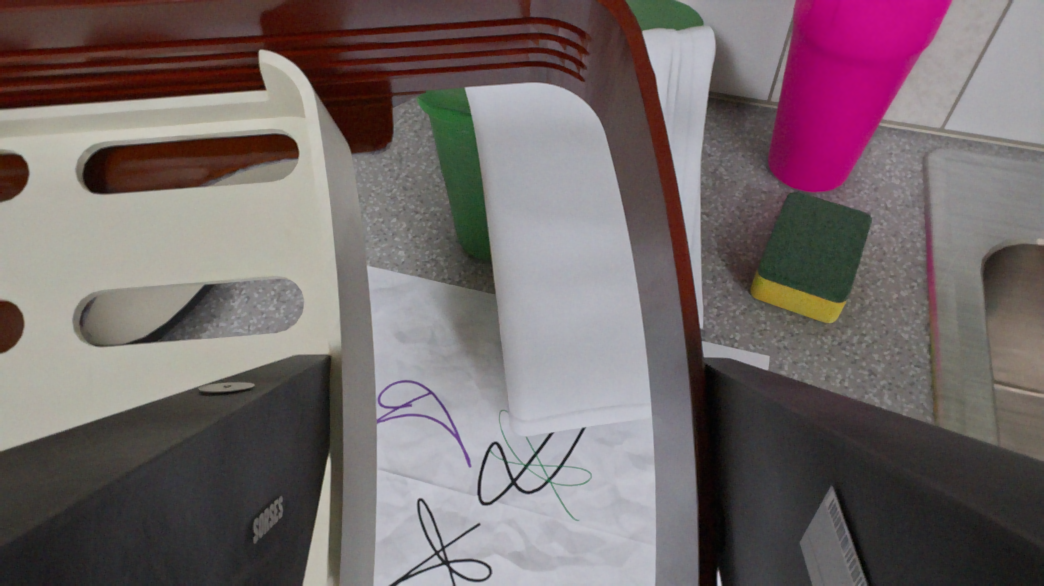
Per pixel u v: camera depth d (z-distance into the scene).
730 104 0.717
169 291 0.530
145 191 0.169
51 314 0.157
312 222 0.159
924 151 0.673
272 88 0.151
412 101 0.723
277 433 0.100
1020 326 0.666
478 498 0.471
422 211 0.630
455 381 0.525
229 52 0.147
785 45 0.665
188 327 0.556
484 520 0.462
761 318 0.559
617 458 0.488
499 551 0.450
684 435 0.125
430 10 0.139
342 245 0.140
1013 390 0.717
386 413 0.509
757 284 0.558
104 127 0.162
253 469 0.090
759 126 0.696
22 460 0.064
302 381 0.112
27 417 0.153
